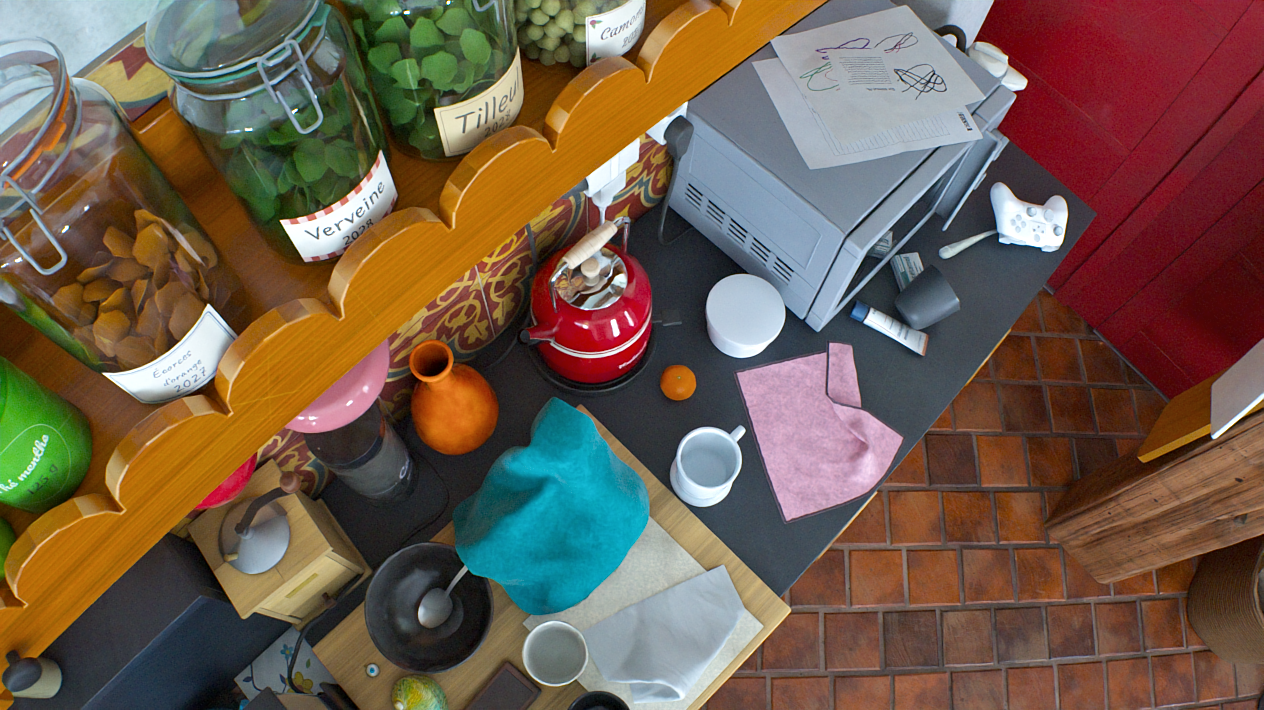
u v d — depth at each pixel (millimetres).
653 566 1075
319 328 513
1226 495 1397
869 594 1966
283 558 895
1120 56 1598
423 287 578
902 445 1161
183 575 822
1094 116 1773
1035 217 1250
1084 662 1893
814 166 1030
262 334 478
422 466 1146
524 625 1044
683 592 1059
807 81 1090
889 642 1921
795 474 1144
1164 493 1549
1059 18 1662
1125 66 1605
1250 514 1381
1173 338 2009
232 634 960
